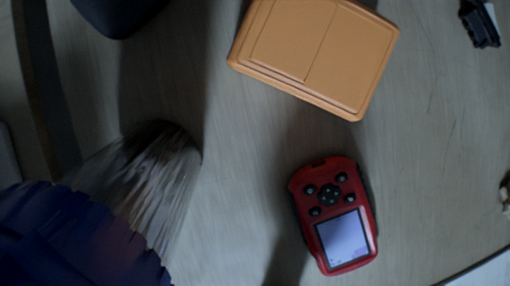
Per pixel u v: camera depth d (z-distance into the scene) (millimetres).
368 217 338
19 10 269
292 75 248
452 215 369
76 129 330
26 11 318
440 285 394
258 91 325
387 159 347
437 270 391
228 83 323
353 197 328
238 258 373
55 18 297
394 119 336
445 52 317
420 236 375
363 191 332
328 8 235
